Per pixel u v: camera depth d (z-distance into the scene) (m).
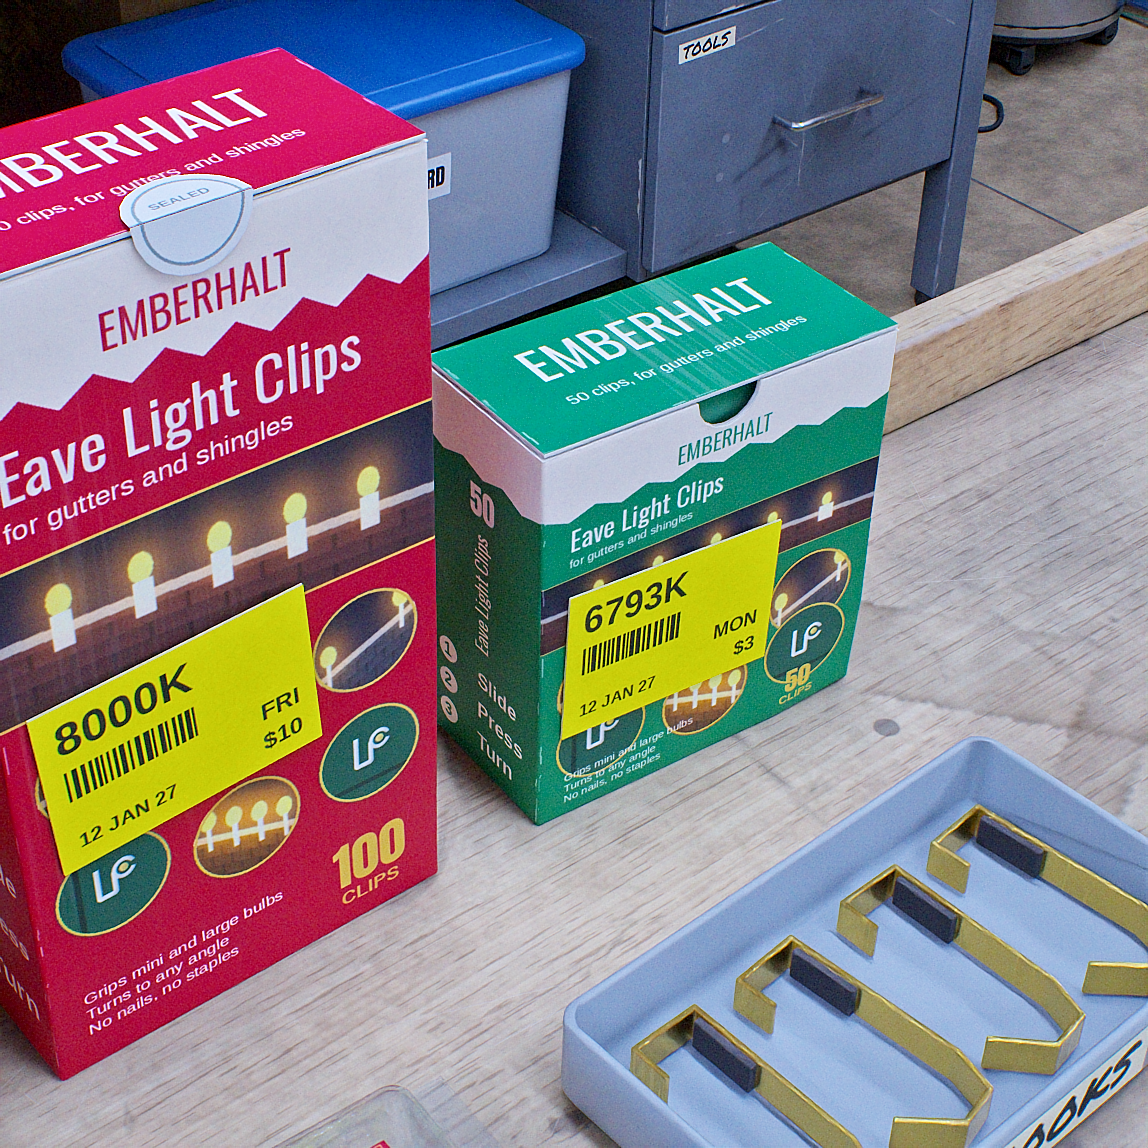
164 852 0.539
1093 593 0.733
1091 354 0.861
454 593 0.629
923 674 0.697
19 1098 0.552
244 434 0.488
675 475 0.590
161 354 0.461
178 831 0.539
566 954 0.595
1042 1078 0.560
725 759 0.662
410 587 0.551
